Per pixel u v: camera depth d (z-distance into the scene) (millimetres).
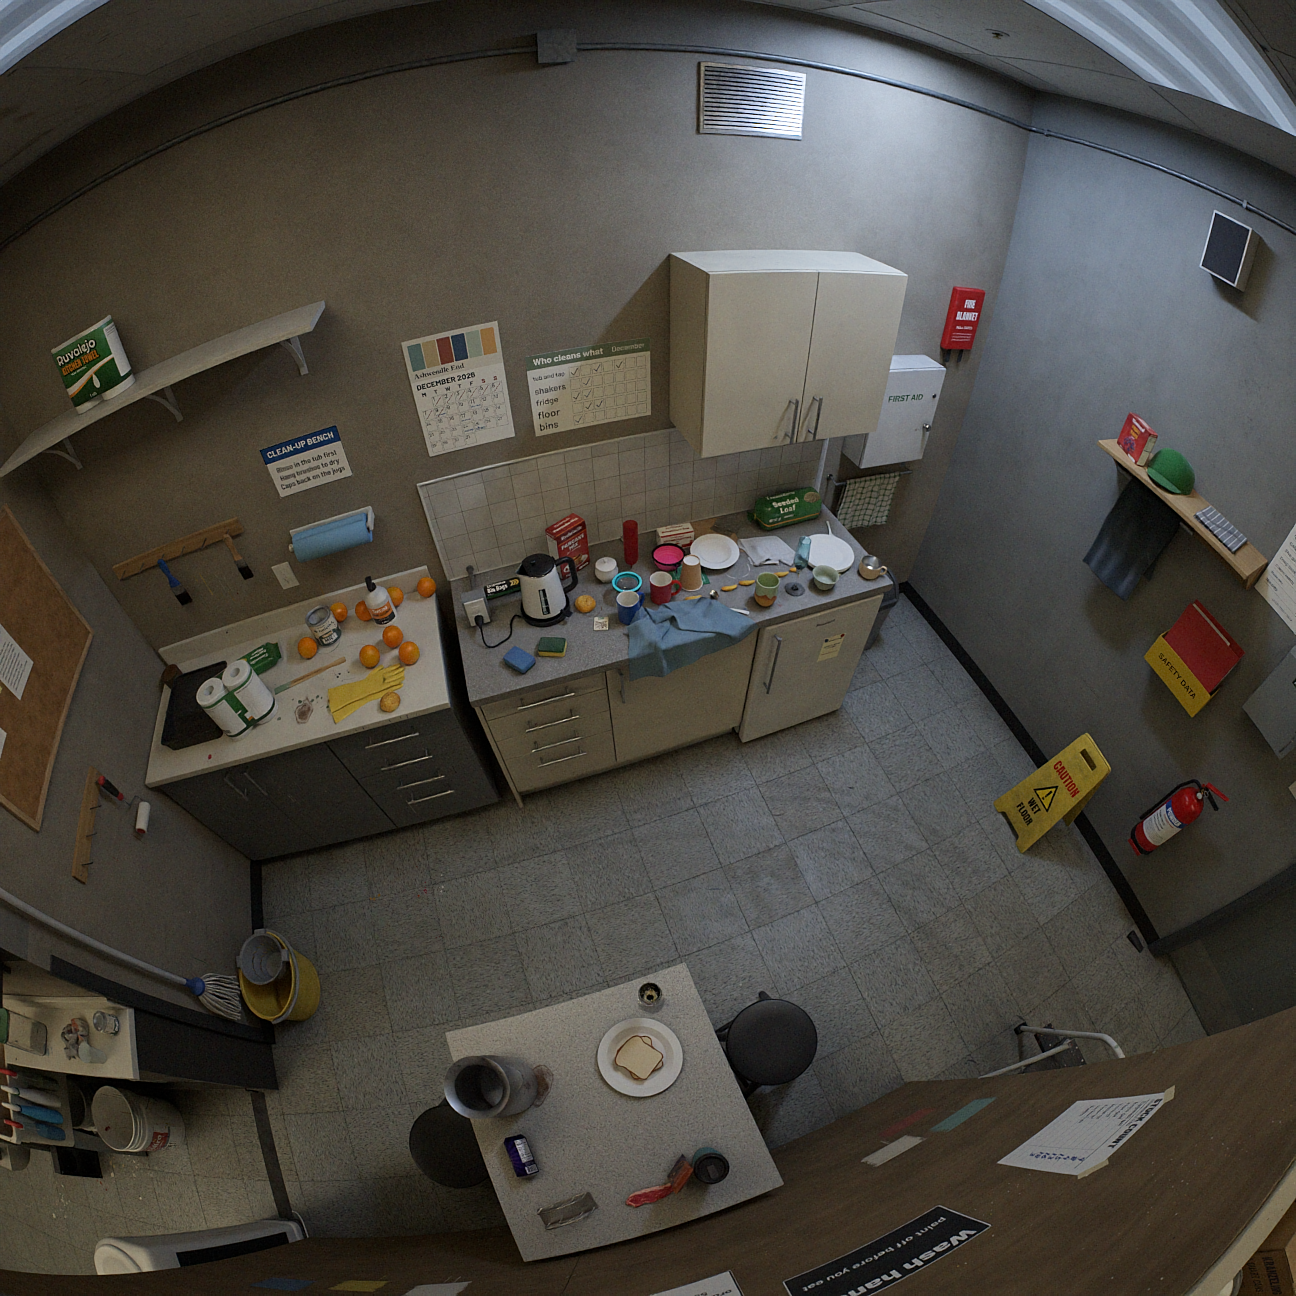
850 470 2546
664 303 1716
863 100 1300
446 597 2290
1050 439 2062
